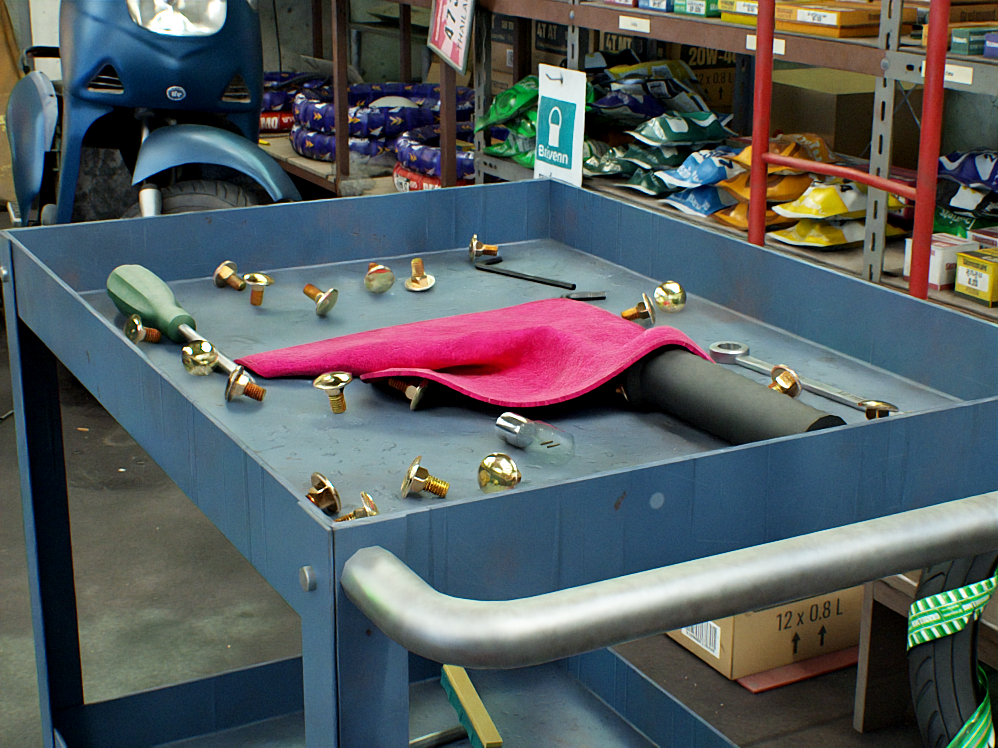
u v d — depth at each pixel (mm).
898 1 2361
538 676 1258
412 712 1204
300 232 1103
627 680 1185
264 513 623
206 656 2225
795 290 947
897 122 3511
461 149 4060
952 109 3642
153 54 3167
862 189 2695
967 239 2444
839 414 818
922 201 2070
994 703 2108
